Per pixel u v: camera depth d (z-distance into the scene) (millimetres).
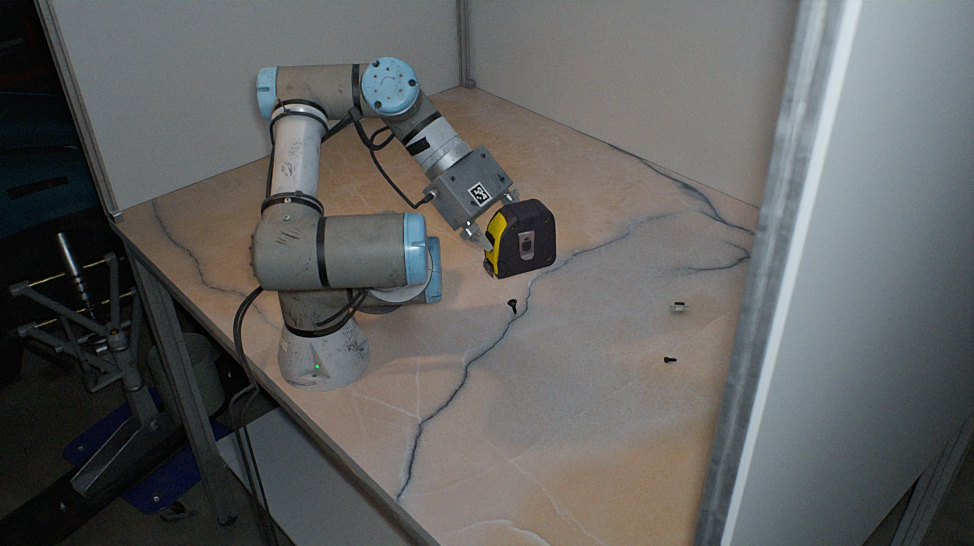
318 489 1794
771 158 391
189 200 1553
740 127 1450
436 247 1059
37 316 2078
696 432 1050
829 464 634
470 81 1950
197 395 1763
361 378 1144
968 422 1288
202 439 1838
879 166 427
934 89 435
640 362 1160
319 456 1872
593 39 1624
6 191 1797
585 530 931
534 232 1029
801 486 602
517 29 1776
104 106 1424
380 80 903
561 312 1256
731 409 483
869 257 481
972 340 839
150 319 1638
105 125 1439
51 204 1866
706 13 1407
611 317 1244
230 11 1508
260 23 1559
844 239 437
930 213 531
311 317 1072
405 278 827
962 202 576
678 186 1563
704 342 1193
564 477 994
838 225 422
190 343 2160
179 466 2039
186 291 1317
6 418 2311
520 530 933
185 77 1502
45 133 1987
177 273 1358
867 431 677
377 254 811
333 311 1083
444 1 1839
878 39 358
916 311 618
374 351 1190
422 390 1122
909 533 1477
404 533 1697
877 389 638
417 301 1073
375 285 838
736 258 1365
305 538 1690
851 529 821
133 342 2060
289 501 1769
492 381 1134
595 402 1097
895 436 771
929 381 772
